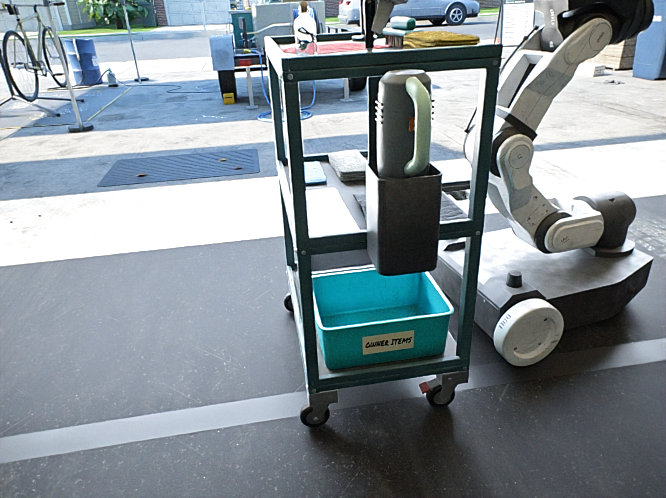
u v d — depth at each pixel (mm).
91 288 1932
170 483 1128
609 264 1590
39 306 1831
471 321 1154
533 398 1314
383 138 842
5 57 4770
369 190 918
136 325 1693
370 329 1167
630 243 1670
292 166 922
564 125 3925
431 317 1172
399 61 870
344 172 1331
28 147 4015
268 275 1964
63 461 1197
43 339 1645
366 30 937
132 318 1733
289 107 874
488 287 1450
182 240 2303
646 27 1362
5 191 3045
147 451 1211
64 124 4752
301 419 1233
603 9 1311
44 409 1356
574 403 1293
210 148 3765
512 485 1087
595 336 1536
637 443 1174
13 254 2245
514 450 1168
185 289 1895
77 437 1261
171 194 2876
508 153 1327
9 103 5984
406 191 850
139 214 2617
